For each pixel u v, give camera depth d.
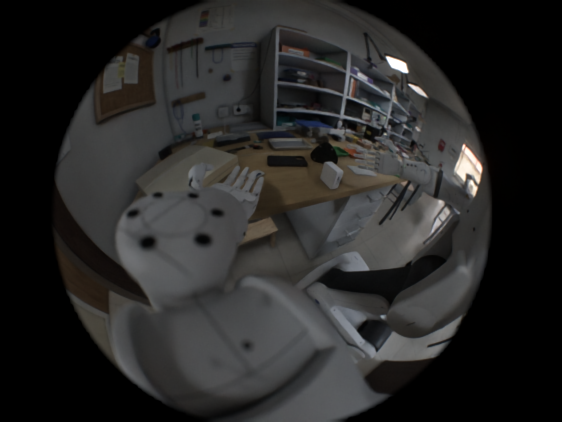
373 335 0.288
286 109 0.756
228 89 0.781
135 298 0.287
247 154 0.561
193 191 0.095
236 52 0.531
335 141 0.768
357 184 0.439
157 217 0.054
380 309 0.221
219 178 0.416
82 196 0.097
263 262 1.000
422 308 0.087
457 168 1.153
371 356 0.210
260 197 0.374
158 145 0.632
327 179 0.409
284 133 0.724
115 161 0.256
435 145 1.367
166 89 0.553
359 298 0.293
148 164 0.526
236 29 0.326
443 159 1.248
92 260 0.108
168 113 0.719
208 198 0.093
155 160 0.605
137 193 0.394
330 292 0.430
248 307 0.050
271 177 0.440
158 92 0.475
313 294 0.489
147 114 0.432
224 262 0.059
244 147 0.602
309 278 0.619
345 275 0.455
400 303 0.141
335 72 0.648
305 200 0.371
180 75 0.520
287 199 0.371
